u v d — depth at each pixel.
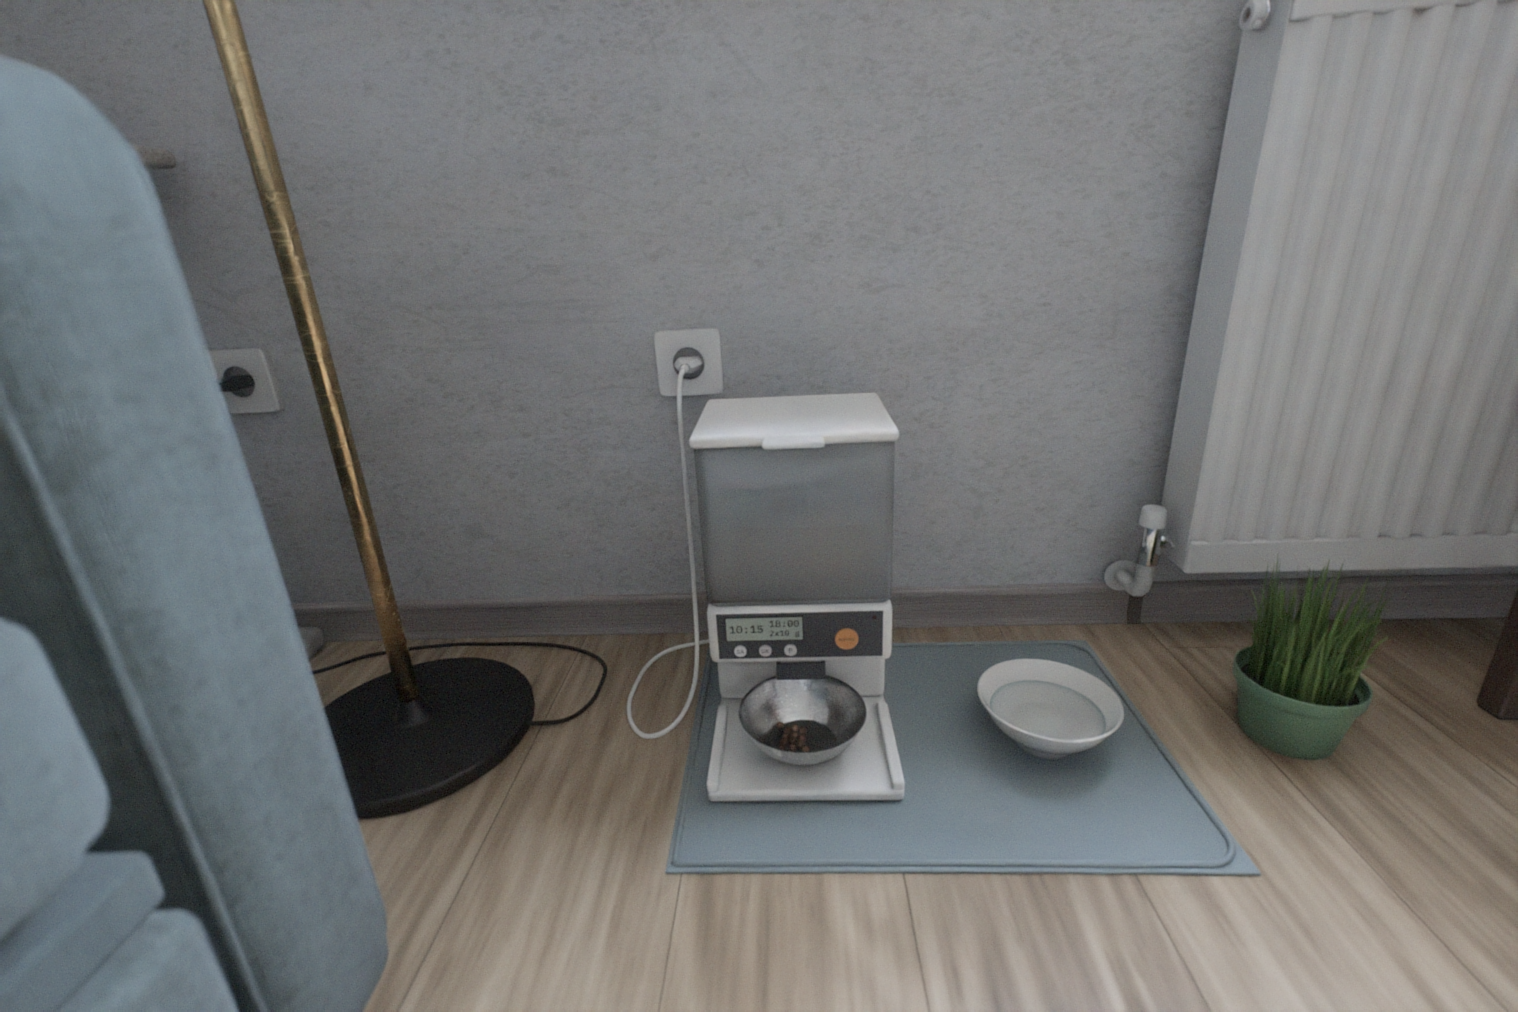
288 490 0.960
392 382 0.901
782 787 0.685
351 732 0.793
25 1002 0.244
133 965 0.272
